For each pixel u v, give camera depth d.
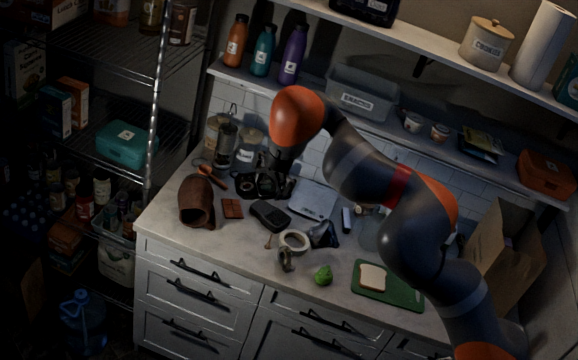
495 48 1.393
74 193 2.088
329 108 1.196
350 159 1.063
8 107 1.807
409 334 1.577
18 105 1.797
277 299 1.691
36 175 2.095
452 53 1.480
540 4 1.443
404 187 1.051
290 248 1.698
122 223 2.059
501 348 1.010
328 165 1.089
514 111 1.683
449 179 1.906
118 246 2.164
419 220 0.991
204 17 1.800
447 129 1.647
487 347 1.009
